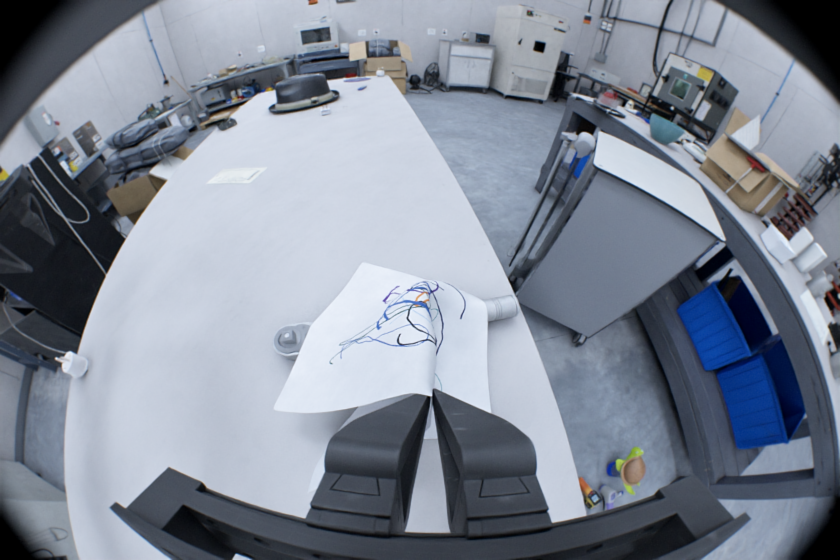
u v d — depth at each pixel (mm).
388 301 274
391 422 79
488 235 1574
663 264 624
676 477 732
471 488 52
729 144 516
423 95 3422
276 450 203
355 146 518
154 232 373
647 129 932
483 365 256
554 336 1206
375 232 361
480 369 254
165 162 1281
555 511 172
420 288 222
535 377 252
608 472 807
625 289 788
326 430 219
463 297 266
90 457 142
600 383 1063
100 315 266
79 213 596
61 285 536
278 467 194
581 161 1456
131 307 279
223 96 2949
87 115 1124
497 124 2727
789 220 1249
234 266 325
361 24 2815
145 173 1200
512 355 266
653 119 751
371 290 305
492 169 2038
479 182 1907
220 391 230
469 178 1934
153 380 225
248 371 246
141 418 195
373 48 2596
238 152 539
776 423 378
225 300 294
